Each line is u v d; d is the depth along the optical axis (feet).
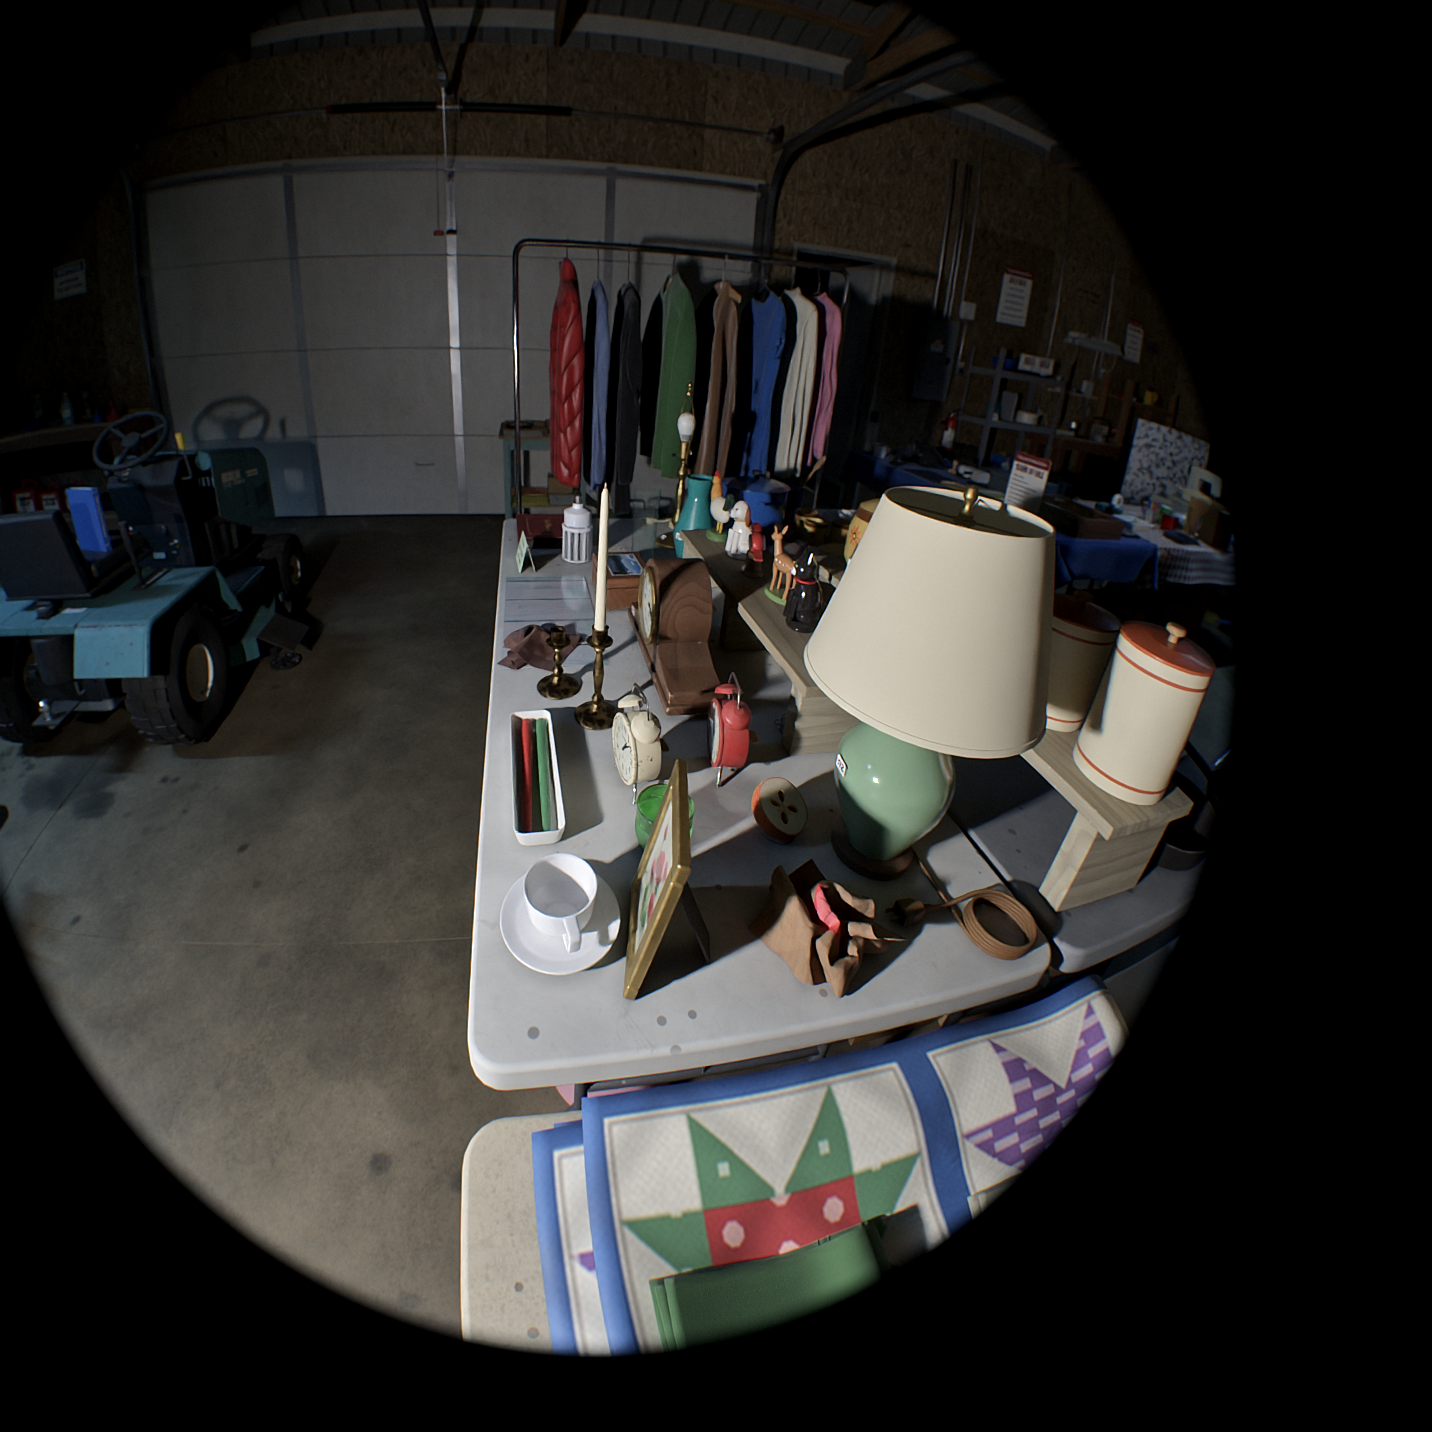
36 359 12.651
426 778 6.654
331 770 6.682
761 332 7.480
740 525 4.595
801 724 3.176
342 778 6.575
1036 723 1.882
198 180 11.635
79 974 4.077
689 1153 1.411
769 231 13.774
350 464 14.981
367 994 4.379
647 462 16.018
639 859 2.572
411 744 7.182
